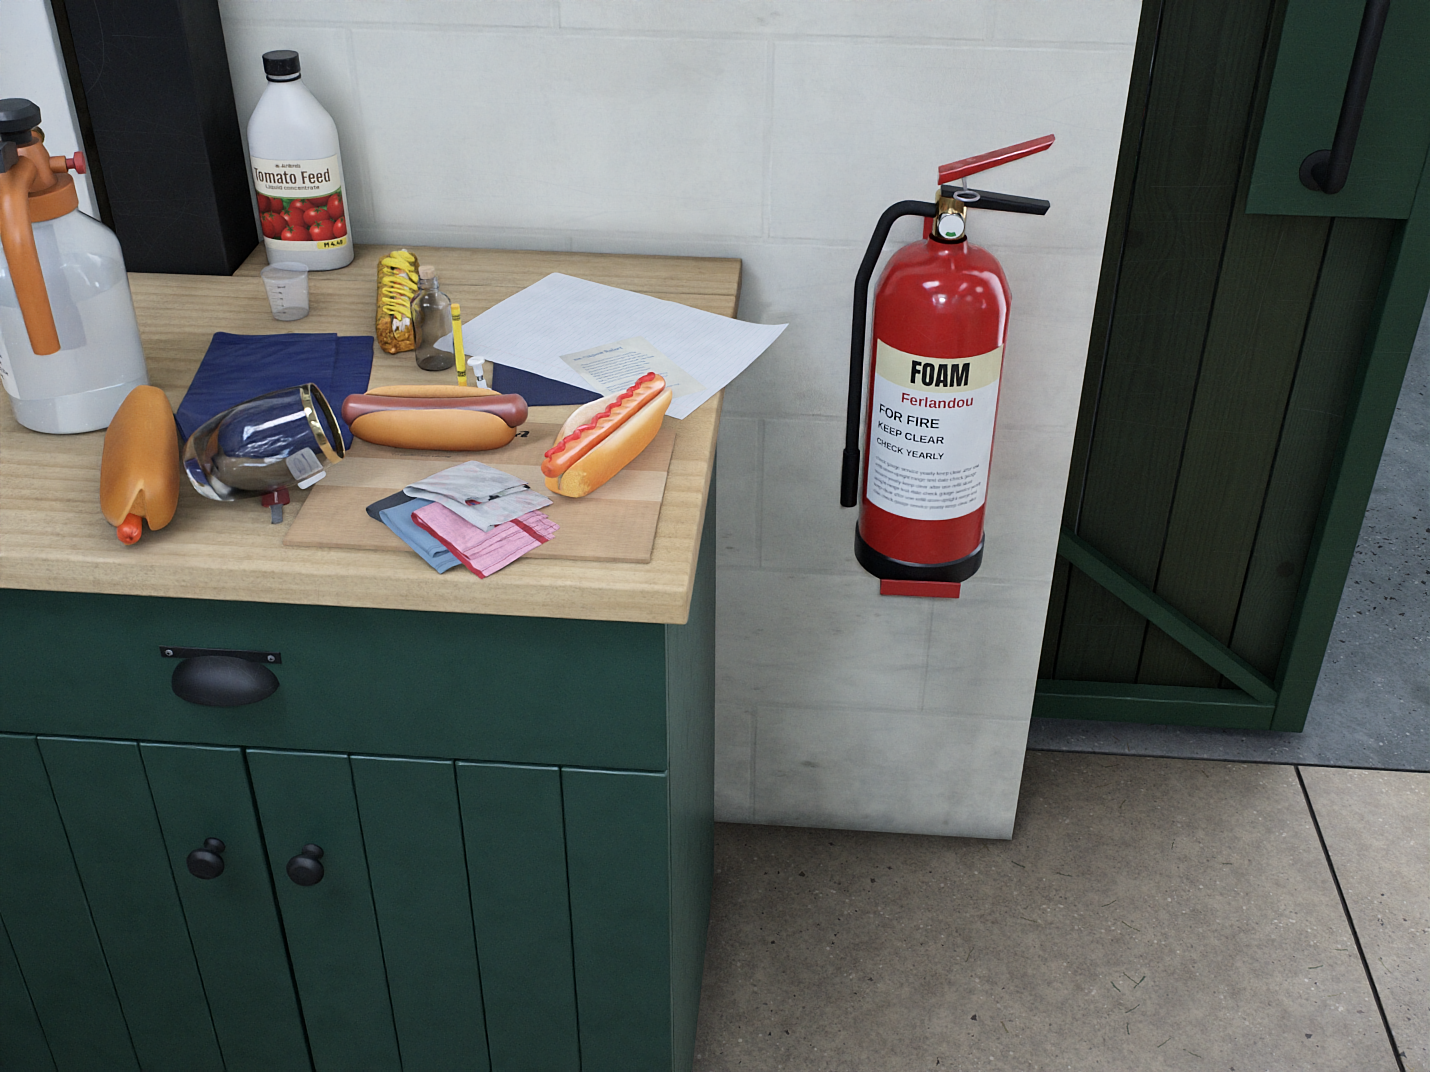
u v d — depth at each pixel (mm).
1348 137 1750
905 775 2123
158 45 1534
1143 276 1984
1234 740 2356
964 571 1739
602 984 1465
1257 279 1974
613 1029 1501
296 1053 1562
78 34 1534
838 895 2083
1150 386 2070
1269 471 2128
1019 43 1562
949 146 1627
